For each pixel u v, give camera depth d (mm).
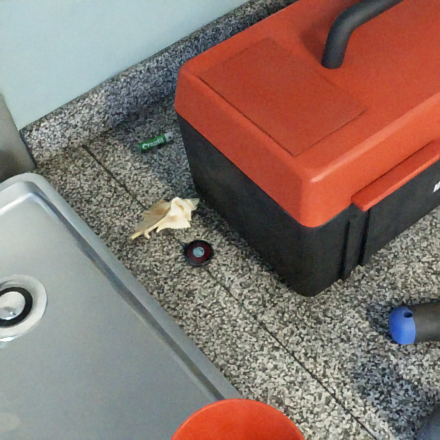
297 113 566
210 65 617
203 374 590
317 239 573
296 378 611
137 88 819
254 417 460
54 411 605
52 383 621
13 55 697
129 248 716
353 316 645
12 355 643
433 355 614
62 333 653
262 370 618
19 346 648
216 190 689
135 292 644
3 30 673
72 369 629
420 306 612
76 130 795
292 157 539
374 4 583
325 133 550
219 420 462
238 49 628
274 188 569
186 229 725
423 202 675
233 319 653
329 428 580
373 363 614
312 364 618
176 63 836
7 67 701
